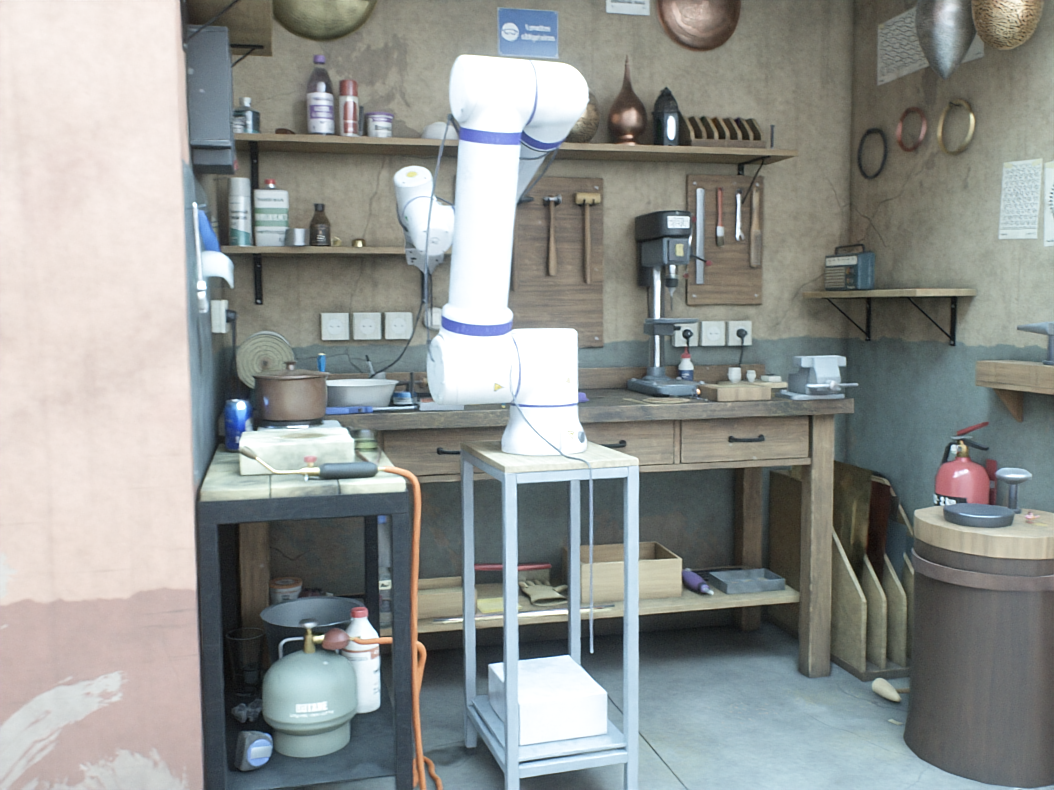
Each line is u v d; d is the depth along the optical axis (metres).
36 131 1.794
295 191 3.206
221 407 2.979
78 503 1.860
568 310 3.427
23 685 1.864
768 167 3.572
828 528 3.114
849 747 2.657
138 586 1.897
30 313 1.815
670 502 3.590
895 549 3.258
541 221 3.380
